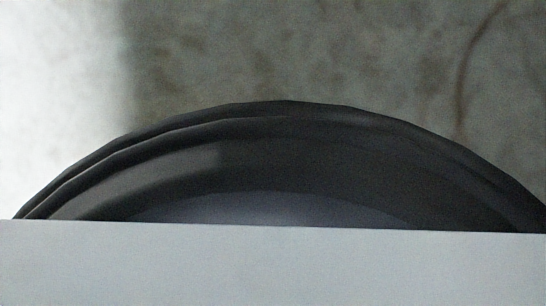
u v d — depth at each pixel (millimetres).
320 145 122
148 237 59
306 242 59
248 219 116
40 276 54
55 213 126
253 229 60
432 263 57
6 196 230
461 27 219
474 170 125
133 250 57
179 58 225
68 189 127
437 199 118
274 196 115
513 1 218
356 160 120
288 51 223
